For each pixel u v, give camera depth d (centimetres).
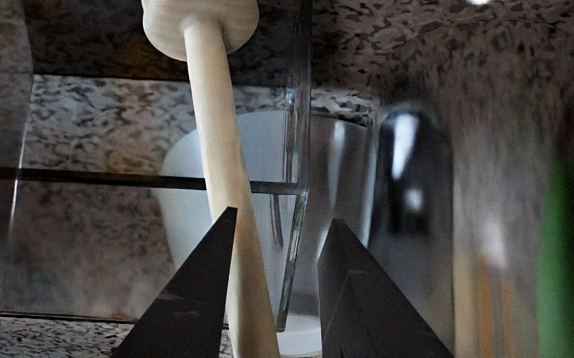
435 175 32.0
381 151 34.0
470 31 34.1
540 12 34.2
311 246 38.2
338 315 18.0
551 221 30.6
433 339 16.8
